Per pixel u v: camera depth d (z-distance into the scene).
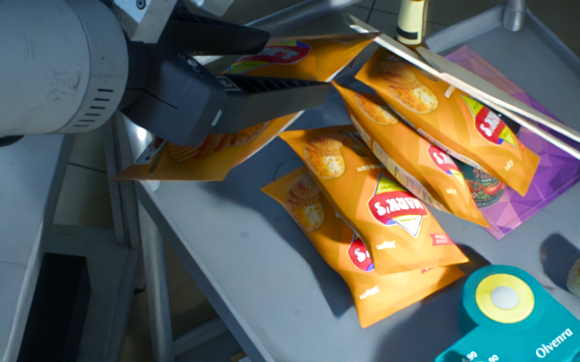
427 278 1.170
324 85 0.816
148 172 0.818
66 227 2.122
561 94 1.360
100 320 1.994
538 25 1.399
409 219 1.126
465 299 1.141
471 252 1.220
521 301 1.141
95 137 2.434
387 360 1.140
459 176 1.128
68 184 2.358
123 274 2.065
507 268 1.165
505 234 1.234
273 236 1.224
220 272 1.195
